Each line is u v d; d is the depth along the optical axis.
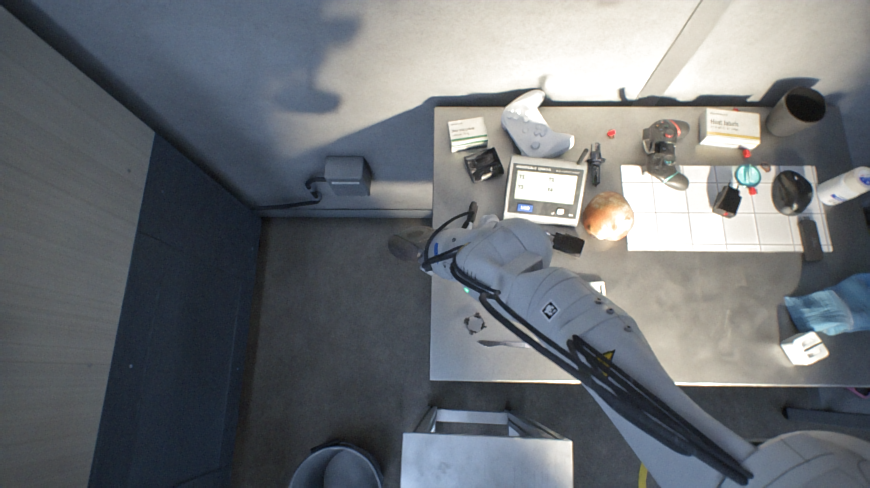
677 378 0.881
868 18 0.797
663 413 0.290
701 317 0.909
